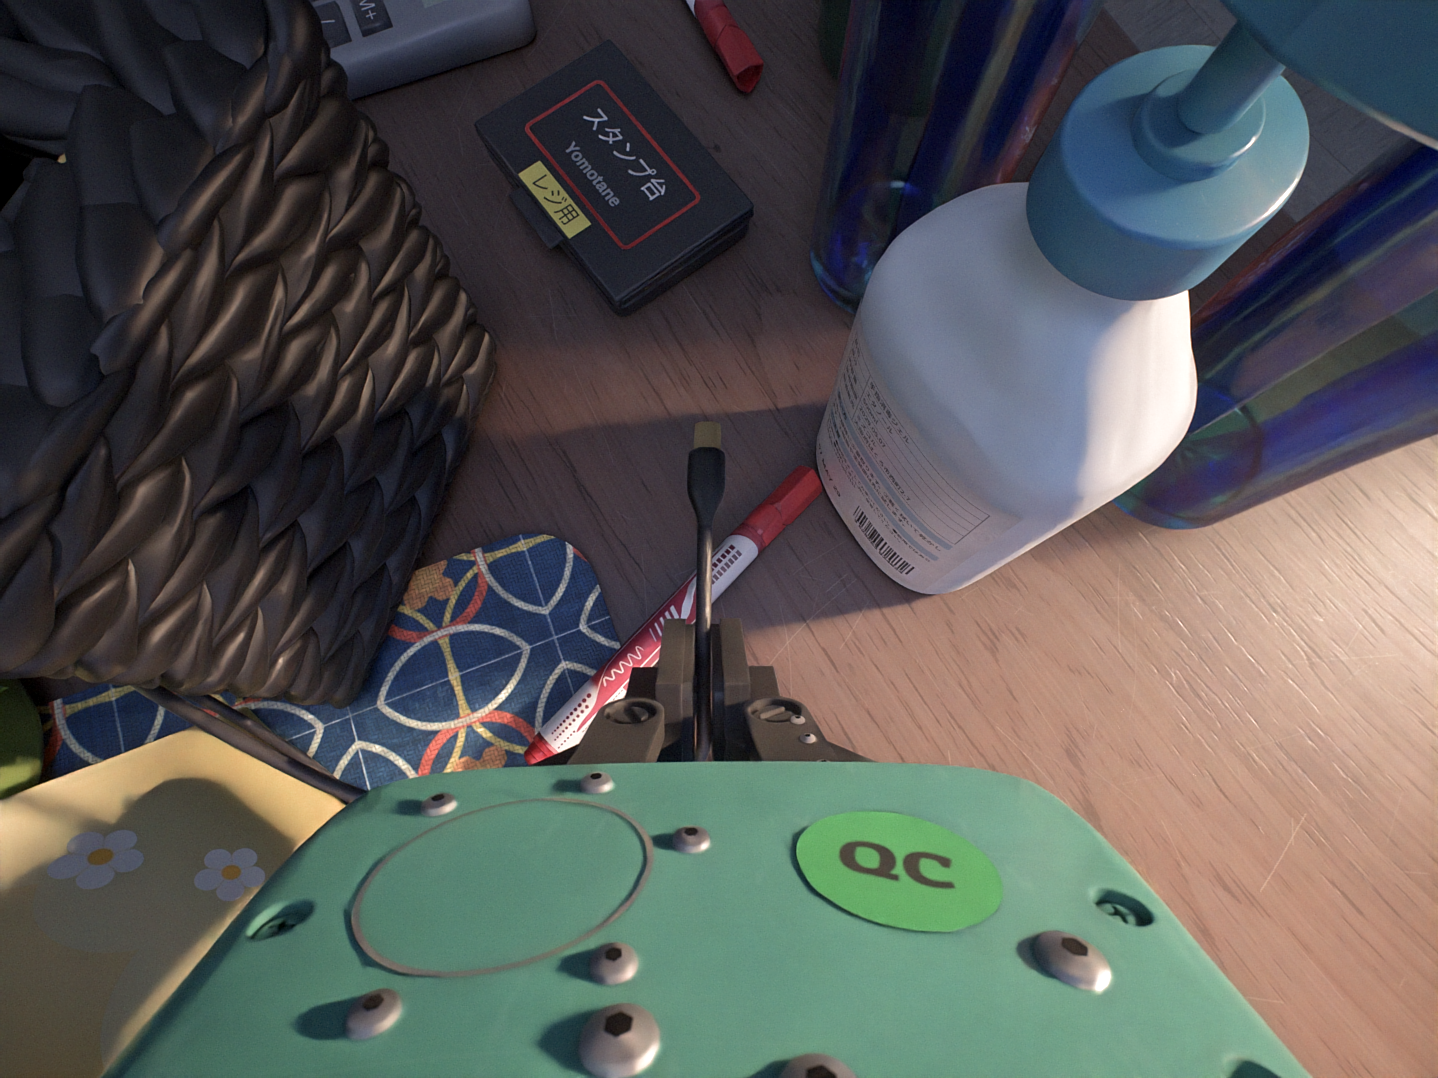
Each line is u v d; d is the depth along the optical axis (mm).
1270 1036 64
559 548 268
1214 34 1400
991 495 169
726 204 285
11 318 135
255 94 149
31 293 136
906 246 167
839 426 224
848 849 81
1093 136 115
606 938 68
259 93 150
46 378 132
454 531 273
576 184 288
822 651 261
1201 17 1408
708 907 71
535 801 93
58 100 147
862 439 209
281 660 204
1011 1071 56
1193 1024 62
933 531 204
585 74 299
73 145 143
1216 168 110
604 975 62
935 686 257
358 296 192
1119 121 115
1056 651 259
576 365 288
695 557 270
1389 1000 235
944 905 72
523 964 65
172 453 151
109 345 135
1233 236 112
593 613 263
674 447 280
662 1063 55
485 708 256
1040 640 260
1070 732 253
